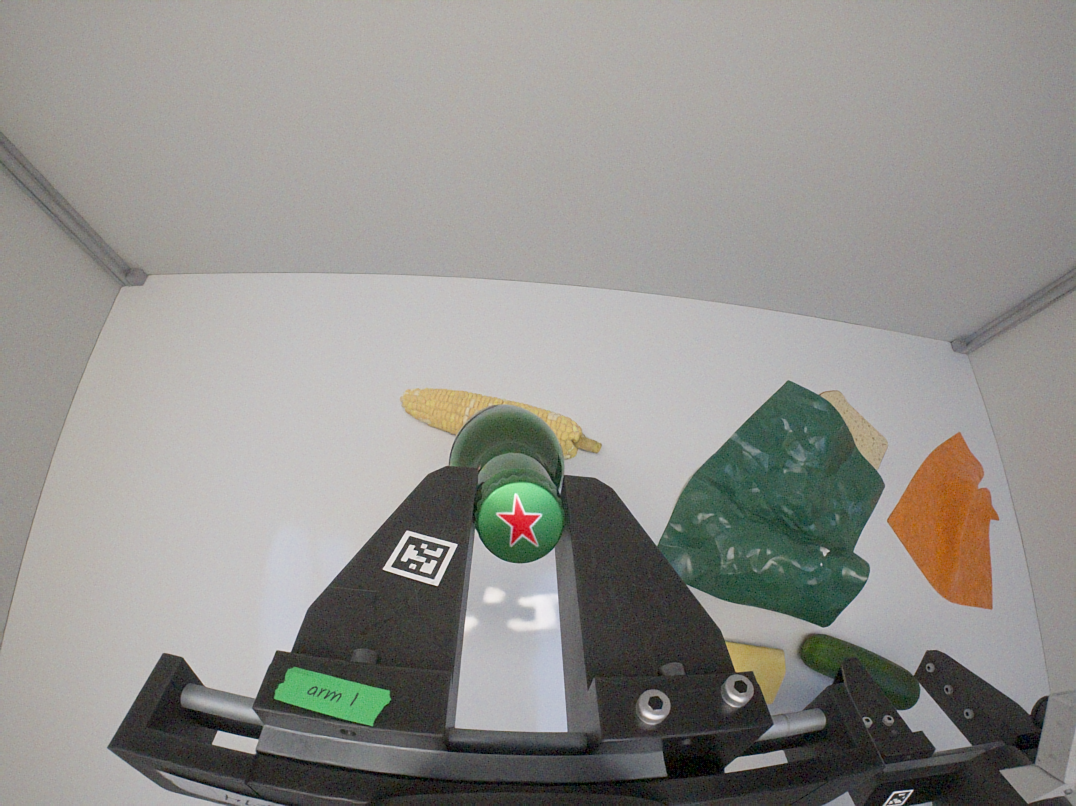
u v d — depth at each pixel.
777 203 0.396
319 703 0.064
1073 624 0.387
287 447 0.428
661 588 0.106
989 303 0.498
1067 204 0.323
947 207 0.363
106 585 0.344
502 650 0.380
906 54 0.238
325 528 0.403
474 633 0.384
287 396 0.448
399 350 0.483
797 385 0.511
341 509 0.412
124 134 0.298
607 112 0.322
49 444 0.377
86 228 0.387
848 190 0.368
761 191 0.385
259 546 0.387
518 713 0.359
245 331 0.471
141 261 0.460
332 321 0.488
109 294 0.455
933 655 0.240
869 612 0.423
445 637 0.088
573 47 0.272
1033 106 0.246
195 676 0.073
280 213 0.415
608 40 0.266
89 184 0.340
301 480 0.417
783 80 0.278
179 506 0.388
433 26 0.255
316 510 0.408
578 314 0.525
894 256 0.443
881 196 0.367
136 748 0.053
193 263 0.475
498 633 0.386
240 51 0.253
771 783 0.064
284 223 0.429
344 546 0.399
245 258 0.476
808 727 0.079
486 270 0.516
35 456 0.358
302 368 0.462
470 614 0.390
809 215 0.405
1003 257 0.412
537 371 0.491
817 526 0.450
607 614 0.098
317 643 0.081
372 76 0.288
